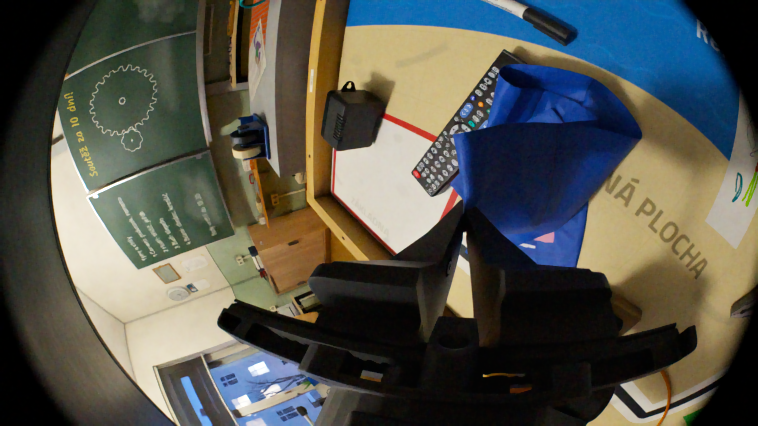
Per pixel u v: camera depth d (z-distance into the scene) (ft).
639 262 0.409
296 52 1.465
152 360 5.164
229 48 3.372
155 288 6.343
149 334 5.974
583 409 0.218
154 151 3.942
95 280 4.104
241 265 8.751
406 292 0.166
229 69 4.101
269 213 7.734
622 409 0.360
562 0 0.284
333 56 1.138
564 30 0.326
